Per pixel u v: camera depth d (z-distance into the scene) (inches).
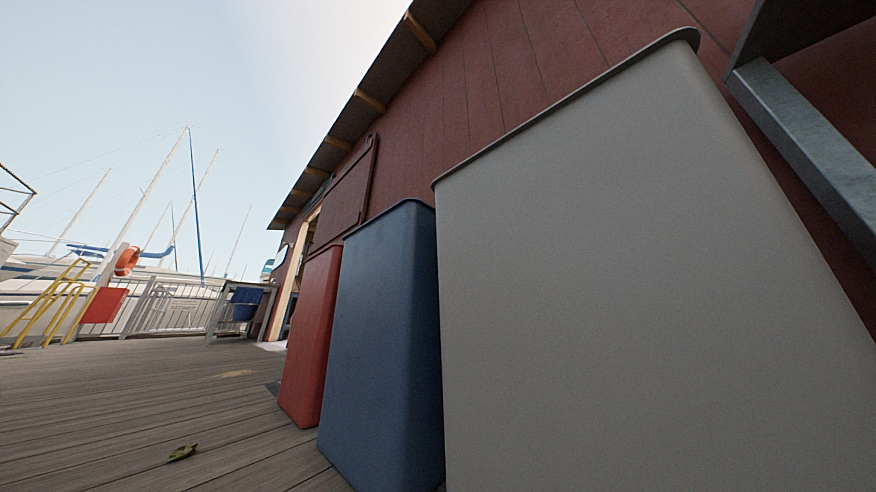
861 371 3.84
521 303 8.63
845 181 11.15
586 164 8.21
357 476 12.88
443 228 13.08
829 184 11.54
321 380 22.05
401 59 66.09
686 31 7.01
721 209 5.55
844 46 13.81
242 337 145.00
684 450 5.00
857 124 12.74
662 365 5.60
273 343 101.71
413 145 55.29
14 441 18.44
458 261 11.56
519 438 7.47
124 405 26.78
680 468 4.98
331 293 24.72
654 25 22.65
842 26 13.10
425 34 58.53
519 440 7.46
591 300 7.04
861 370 3.85
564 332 7.34
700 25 19.78
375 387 13.83
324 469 14.78
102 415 23.84
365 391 14.48
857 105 12.90
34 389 33.48
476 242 11.02
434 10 55.43
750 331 4.79
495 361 8.77
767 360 4.54
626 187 7.13
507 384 8.22
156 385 35.41
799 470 4.00
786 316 4.52
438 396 14.50
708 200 5.75
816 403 4.05
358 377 15.49
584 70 27.04
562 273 7.85
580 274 7.44
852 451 3.71
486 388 8.75
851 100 13.10
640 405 5.69
